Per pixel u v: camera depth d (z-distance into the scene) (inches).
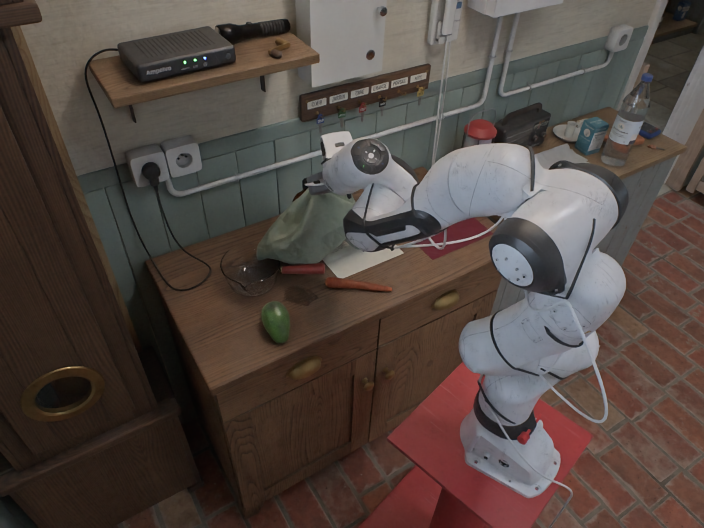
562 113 83.98
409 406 75.03
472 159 31.03
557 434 49.36
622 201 29.29
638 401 84.98
